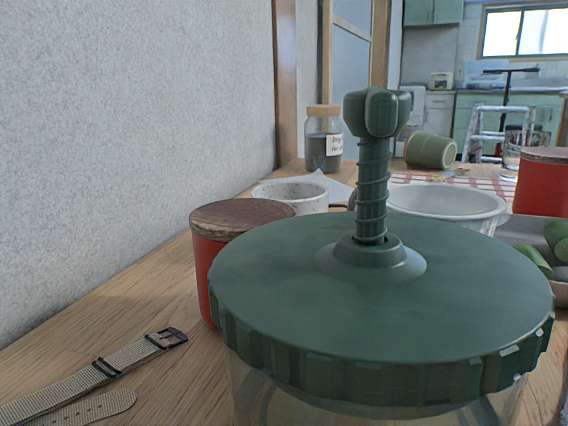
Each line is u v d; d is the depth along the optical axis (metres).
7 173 0.349
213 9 0.657
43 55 0.373
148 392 0.297
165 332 0.367
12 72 0.346
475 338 0.164
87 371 0.312
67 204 0.412
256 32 0.827
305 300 0.194
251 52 0.811
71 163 0.413
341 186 0.823
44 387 0.304
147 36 0.508
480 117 3.537
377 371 0.152
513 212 0.617
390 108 0.168
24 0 0.351
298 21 1.083
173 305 0.410
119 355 0.328
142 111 0.511
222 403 0.285
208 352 0.339
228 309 0.189
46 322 0.386
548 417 0.267
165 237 0.580
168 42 0.550
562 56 4.867
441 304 0.188
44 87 0.377
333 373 0.158
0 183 0.344
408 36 5.258
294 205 0.464
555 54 4.881
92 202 0.444
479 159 3.784
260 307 0.189
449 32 5.108
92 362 0.318
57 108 0.392
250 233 0.278
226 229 0.317
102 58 0.441
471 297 0.193
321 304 0.190
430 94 5.379
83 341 0.357
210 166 0.689
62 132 0.399
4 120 0.343
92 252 0.450
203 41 0.635
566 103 3.411
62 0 0.387
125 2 0.467
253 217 0.342
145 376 0.313
